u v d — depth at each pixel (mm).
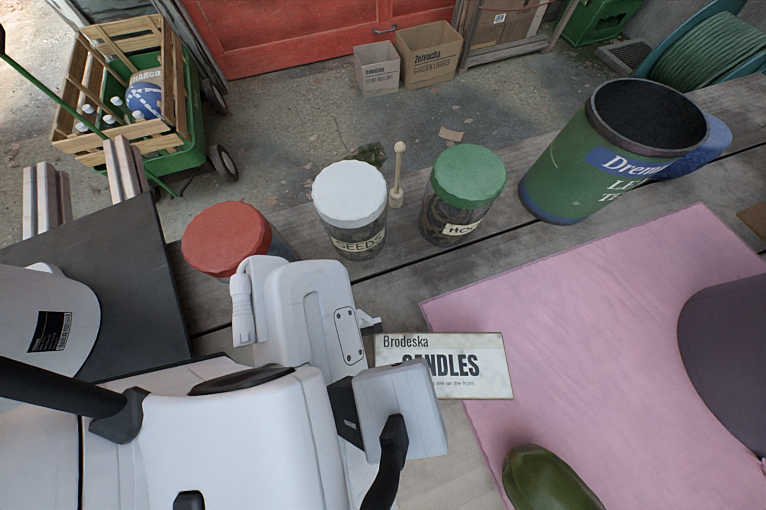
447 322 282
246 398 60
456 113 1570
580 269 306
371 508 58
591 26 1708
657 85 242
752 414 214
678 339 270
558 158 273
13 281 217
